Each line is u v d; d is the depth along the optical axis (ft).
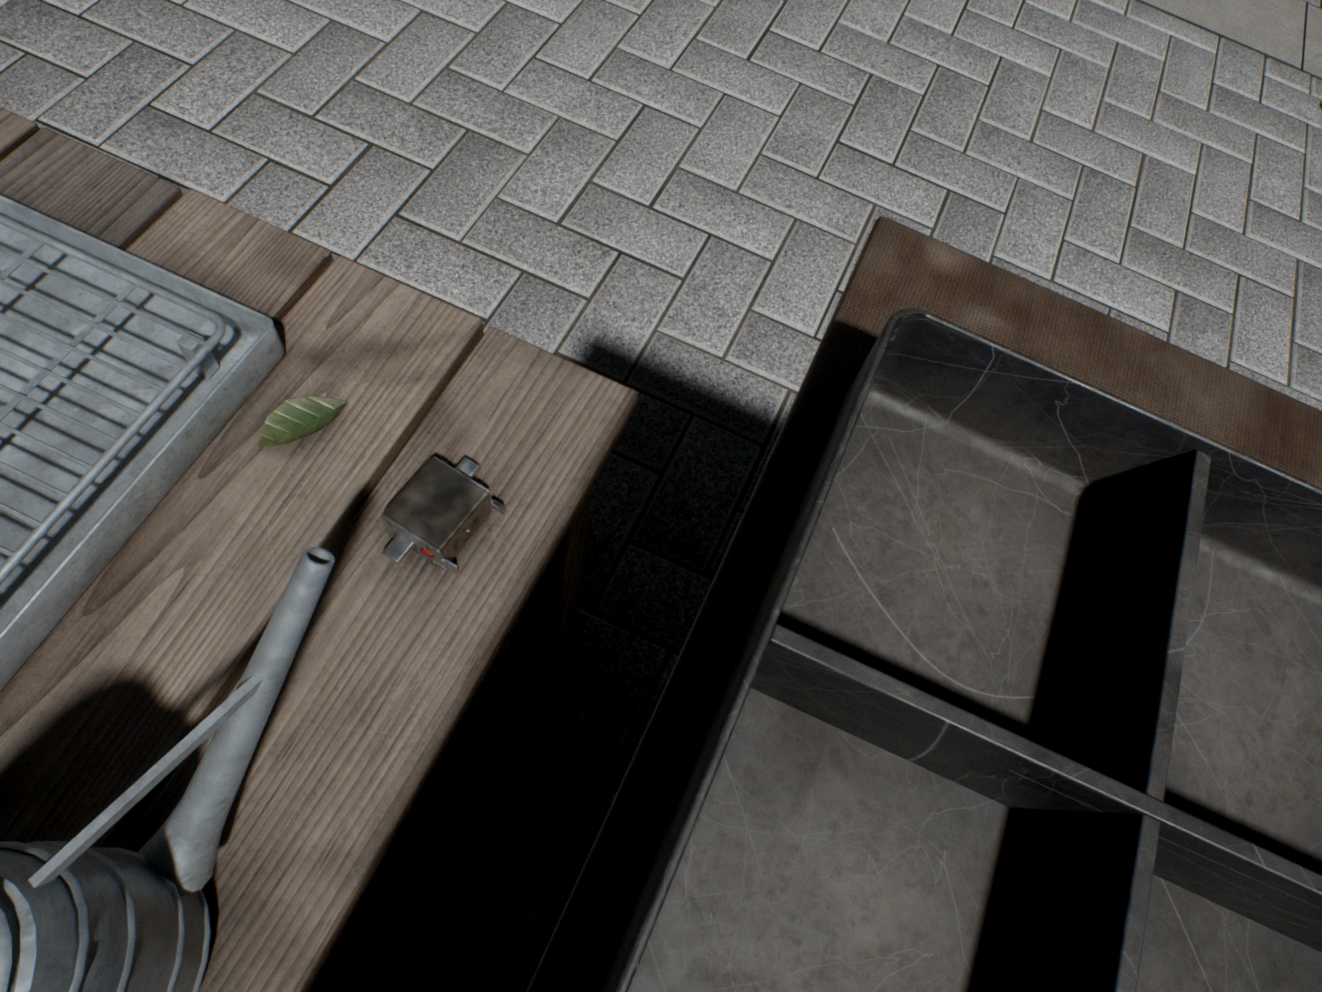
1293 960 0.911
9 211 1.923
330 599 1.721
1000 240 4.953
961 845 0.911
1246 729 1.025
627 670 3.487
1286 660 1.076
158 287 1.816
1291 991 0.896
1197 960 0.896
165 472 1.719
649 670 3.502
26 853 1.077
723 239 4.631
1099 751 0.924
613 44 5.195
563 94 4.919
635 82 5.059
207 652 1.639
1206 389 1.280
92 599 1.649
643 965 0.815
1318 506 1.008
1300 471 1.237
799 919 0.854
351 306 2.037
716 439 4.038
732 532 3.836
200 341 1.772
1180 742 1.004
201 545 1.729
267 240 2.085
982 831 0.921
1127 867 0.788
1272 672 1.065
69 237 1.909
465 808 3.160
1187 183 5.462
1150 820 0.800
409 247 4.264
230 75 4.592
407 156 4.542
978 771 0.882
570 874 3.128
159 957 1.229
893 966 0.848
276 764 1.571
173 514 1.748
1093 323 1.303
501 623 1.754
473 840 3.133
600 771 3.299
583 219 4.524
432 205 4.404
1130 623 0.982
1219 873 0.847
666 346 4.234
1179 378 1.281
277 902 1.474
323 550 1.192
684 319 4.326
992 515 1.103
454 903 3.019
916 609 1.027
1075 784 0.808
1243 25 6.432
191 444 1.759
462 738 3.273
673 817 0.829
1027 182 5.211
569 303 4.258
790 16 5.582
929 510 1.092
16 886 1.019
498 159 4.615
